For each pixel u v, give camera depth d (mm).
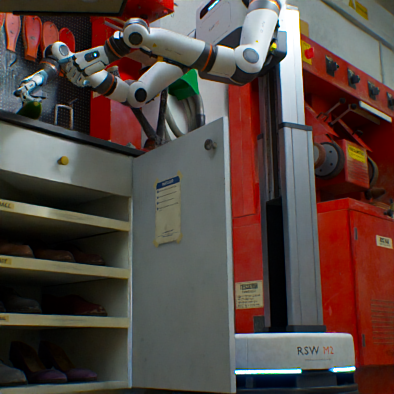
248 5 2026
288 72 2160
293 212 2029
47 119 2415
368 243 2797
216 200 1690
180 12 3152
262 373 1710
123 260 2027
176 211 1833
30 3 962
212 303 1653
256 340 1724
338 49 4339
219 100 3270
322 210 2816
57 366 1959
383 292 2826
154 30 1740
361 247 2744
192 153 1806
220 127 1714
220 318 1620
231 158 3201
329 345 1767
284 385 1768
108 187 1977
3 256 1679
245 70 1784
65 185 1958
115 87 2150
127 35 1705
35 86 1911
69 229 2021
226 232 1642
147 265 1928
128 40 1713
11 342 1973
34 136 1805
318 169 3144
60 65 1995
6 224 1928
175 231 1826
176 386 1737
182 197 1820
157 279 1875
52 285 2225
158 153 1952
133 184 2053
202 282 1698
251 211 3069
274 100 2174
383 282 2841
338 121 3485
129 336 1967
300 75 2178
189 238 1769
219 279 1641
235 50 1797
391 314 2849
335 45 4316
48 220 1879
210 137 1745
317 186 3226
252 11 1884
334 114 3684
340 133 3564
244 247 3063
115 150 2035
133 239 2013
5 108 2286
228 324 1592
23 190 2010
